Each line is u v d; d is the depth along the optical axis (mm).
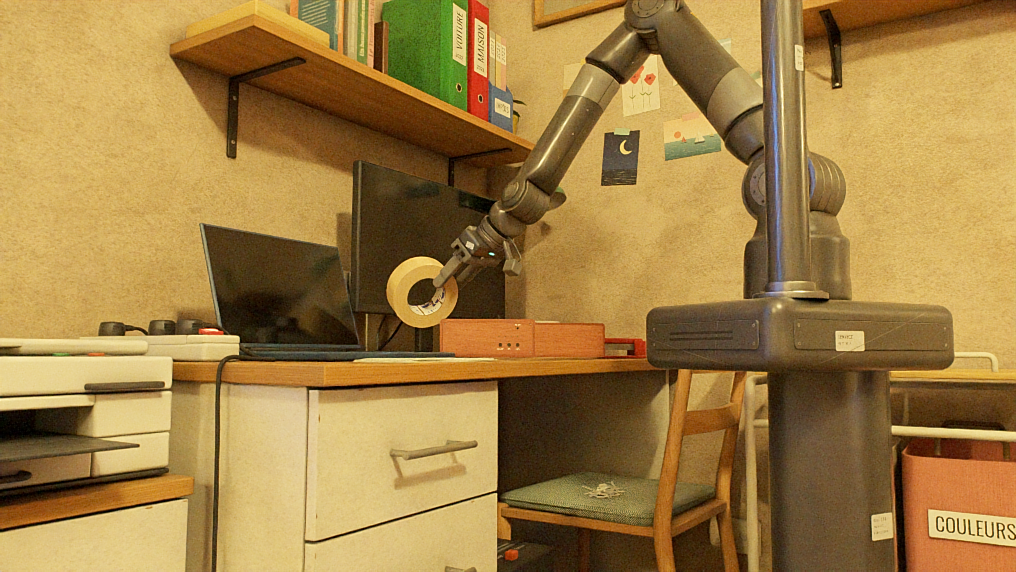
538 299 2110
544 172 1323
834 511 959
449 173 2076
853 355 904
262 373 891
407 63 1785
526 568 1366
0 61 1129
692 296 1867
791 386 1004
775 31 932
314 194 1654
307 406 863
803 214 908
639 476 1856
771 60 934
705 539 1803
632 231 1969
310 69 1432
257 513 892
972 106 1570
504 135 1888
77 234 1214
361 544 902
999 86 1547
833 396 971
